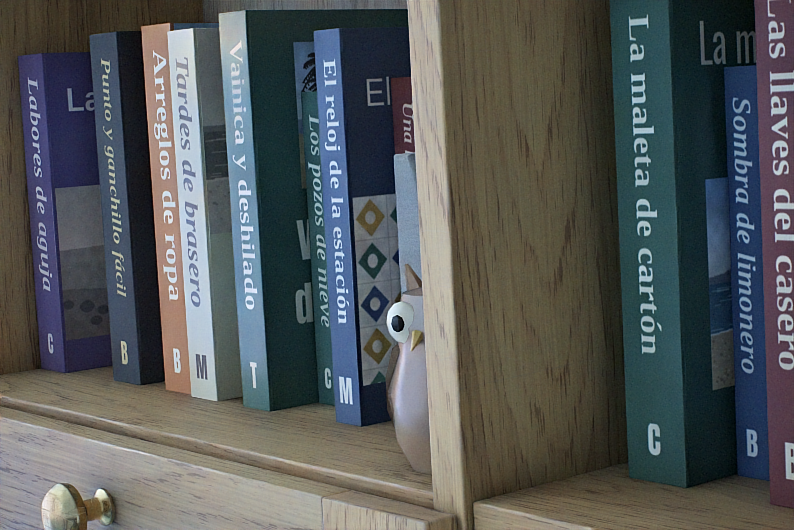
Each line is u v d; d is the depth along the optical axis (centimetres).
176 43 95.0
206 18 119.0
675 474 69.2
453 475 68.7
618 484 70.2
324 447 81.1
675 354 68.5
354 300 85.1
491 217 68.7
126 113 101.3
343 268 85.5
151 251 102.8
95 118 103.5
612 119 73.0
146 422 90.2
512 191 69.4
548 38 70.3
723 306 69.8
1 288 110.2
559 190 71.1
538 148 70.2
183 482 81.5
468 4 67.4
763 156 63.9
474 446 68.6
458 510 68.7
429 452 73.4
